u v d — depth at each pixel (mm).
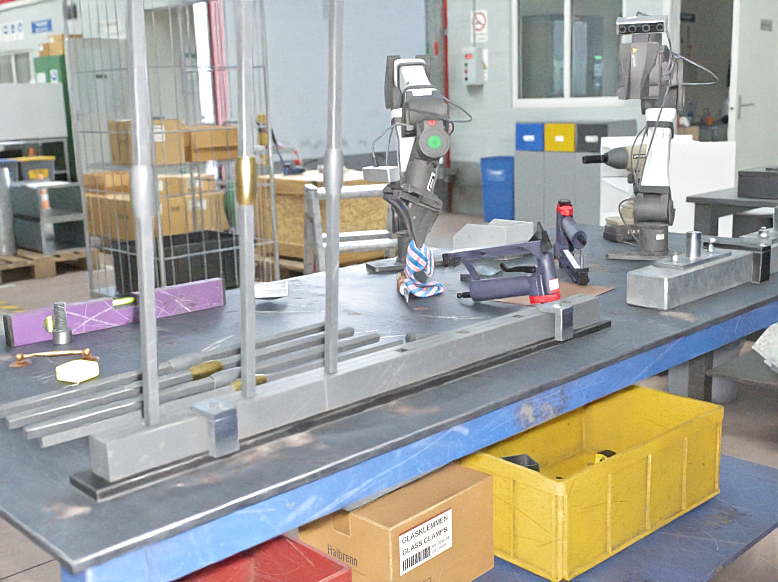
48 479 952
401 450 1084
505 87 8460
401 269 2034
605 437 2381
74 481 924
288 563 1673
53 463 994
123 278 4867
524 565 1842
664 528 2016
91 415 1104
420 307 1666
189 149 4766
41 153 15862
